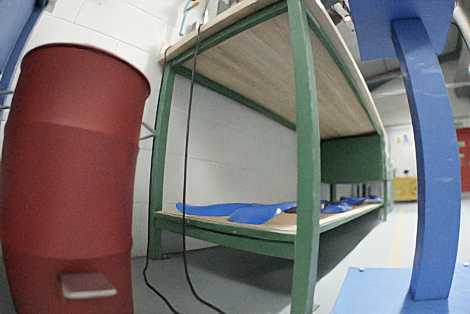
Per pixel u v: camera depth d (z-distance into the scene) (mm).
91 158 307
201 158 1149
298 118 494
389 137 6194
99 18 737
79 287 209
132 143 395
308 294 411
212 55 916
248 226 562
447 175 383
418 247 430
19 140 242
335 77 1034
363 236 1346
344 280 594
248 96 1333
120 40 825
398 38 478
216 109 1259
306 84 491
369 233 1436
